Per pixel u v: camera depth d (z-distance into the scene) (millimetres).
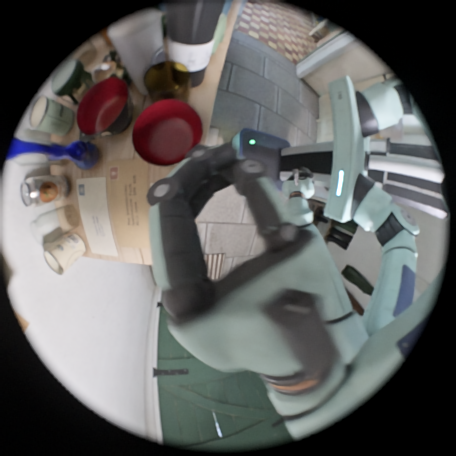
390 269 71
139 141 130
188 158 73
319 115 907
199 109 169
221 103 692
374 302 71
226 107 720
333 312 93
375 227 166
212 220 1127
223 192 1049
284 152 722
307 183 285
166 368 405
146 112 103
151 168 194
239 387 340
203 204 102
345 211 228
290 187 316
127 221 214
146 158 144
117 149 150
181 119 150
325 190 1070
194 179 71
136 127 109
